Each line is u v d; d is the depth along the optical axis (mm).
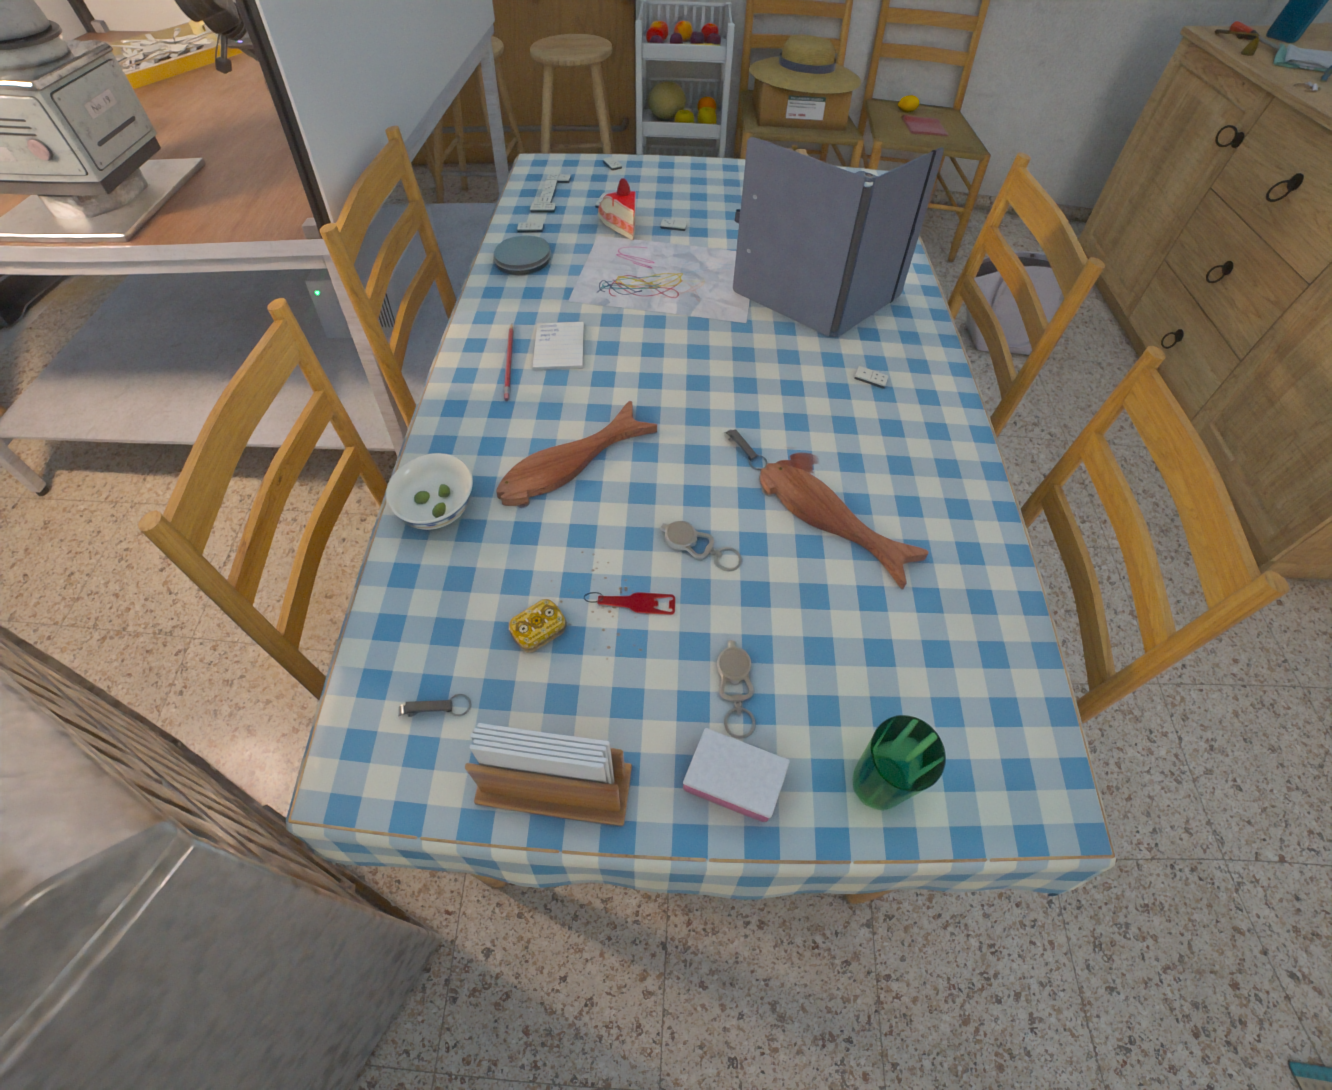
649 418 976
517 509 880
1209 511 720
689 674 749
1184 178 1979
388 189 1205
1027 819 649
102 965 466
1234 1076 1081
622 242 1246
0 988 415
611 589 812
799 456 936
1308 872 1270
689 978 1185
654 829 651
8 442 1722
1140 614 809
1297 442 1582
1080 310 2415
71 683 972
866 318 1122
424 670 748
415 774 679
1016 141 2585
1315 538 1558
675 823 655
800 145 2699
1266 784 1374
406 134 1369
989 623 785
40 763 501
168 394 1772
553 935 1228
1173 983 1157
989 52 2329
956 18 2220
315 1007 815
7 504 1828
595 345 1069
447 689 735
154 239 1162
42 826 452
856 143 2237
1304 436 1564
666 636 777
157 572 1695
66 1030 459
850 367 1047
